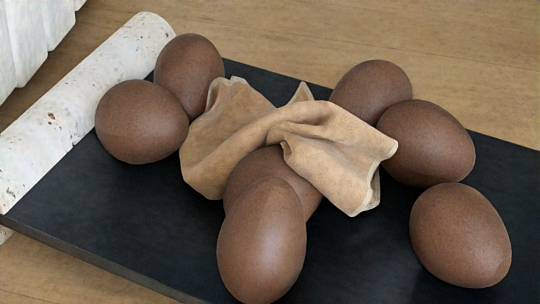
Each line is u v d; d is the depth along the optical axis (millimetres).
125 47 890
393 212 744
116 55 881
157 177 786
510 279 685
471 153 744
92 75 857
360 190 693
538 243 711
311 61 976
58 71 981
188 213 752
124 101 765
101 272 762
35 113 815
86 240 733
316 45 998
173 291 694
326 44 999
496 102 914
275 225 642
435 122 732
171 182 781
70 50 1010
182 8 1065
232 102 832
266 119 722
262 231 641
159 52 911
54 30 957
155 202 763
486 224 649
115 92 773
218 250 662
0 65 867
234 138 732
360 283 689
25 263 772
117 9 1070
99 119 776
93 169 797
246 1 1071
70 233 739
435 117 735
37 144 793
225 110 827
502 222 663
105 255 720
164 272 704
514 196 752
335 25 1027
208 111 795
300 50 992
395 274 694
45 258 775
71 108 827
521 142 866
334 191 692
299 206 657
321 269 701
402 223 734
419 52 983
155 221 746
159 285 699
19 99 946
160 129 762
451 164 734
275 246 642
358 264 703
